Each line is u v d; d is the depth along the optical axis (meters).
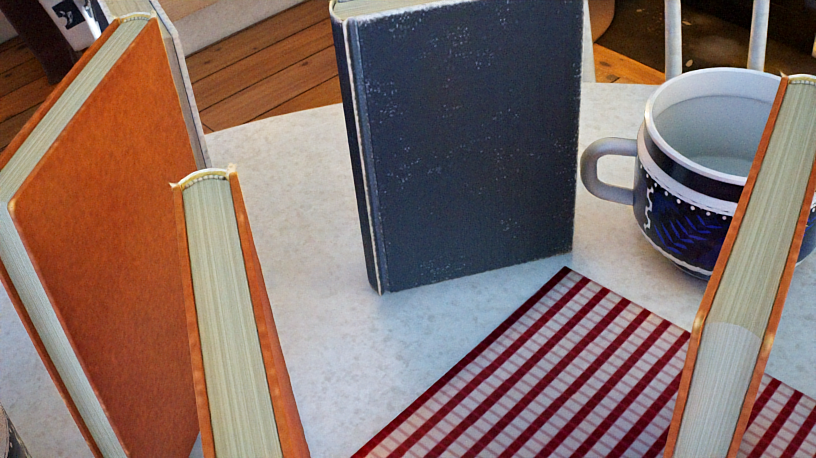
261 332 0.261
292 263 0.610
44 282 0.347
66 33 2.102
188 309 0.271
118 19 0.427
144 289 0.433
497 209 0.553
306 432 0.504
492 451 0.480
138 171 0.419
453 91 0.491
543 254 0.587
